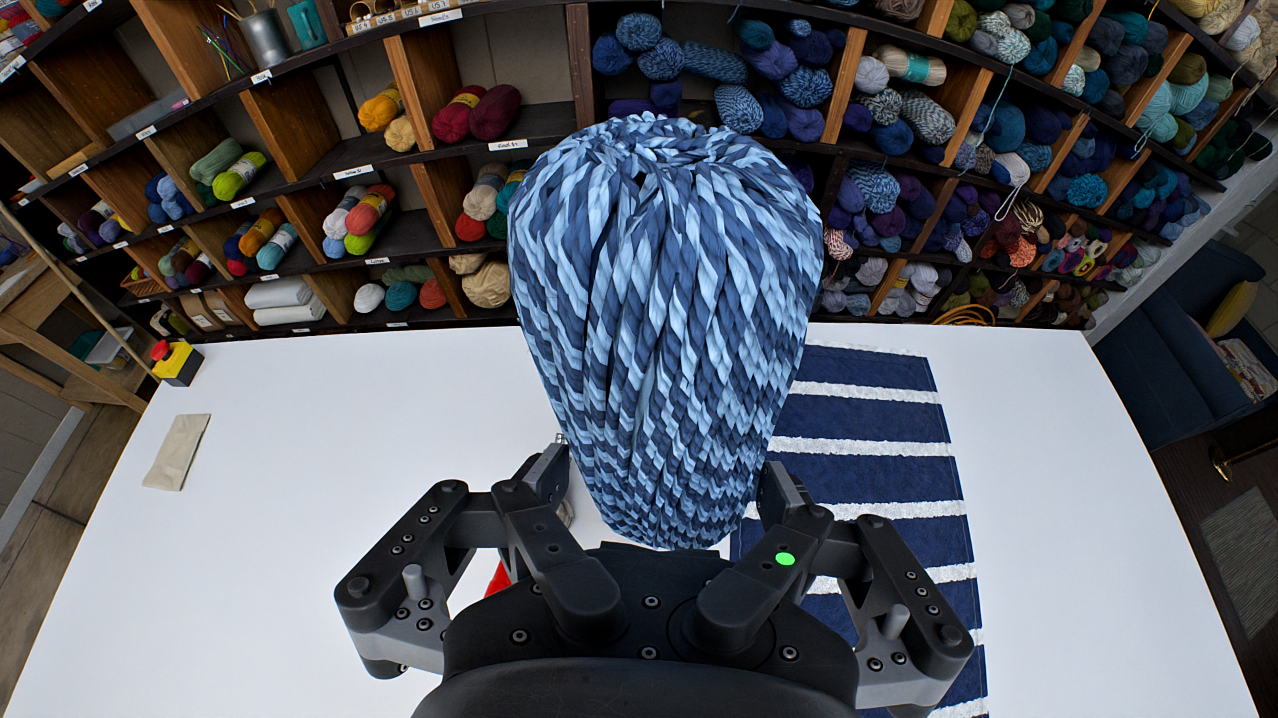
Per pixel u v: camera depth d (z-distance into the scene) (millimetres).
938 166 726
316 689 234
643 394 93
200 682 201
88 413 1069
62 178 413
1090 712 205
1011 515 356
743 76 675
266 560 299
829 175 781
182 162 555
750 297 73
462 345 486
